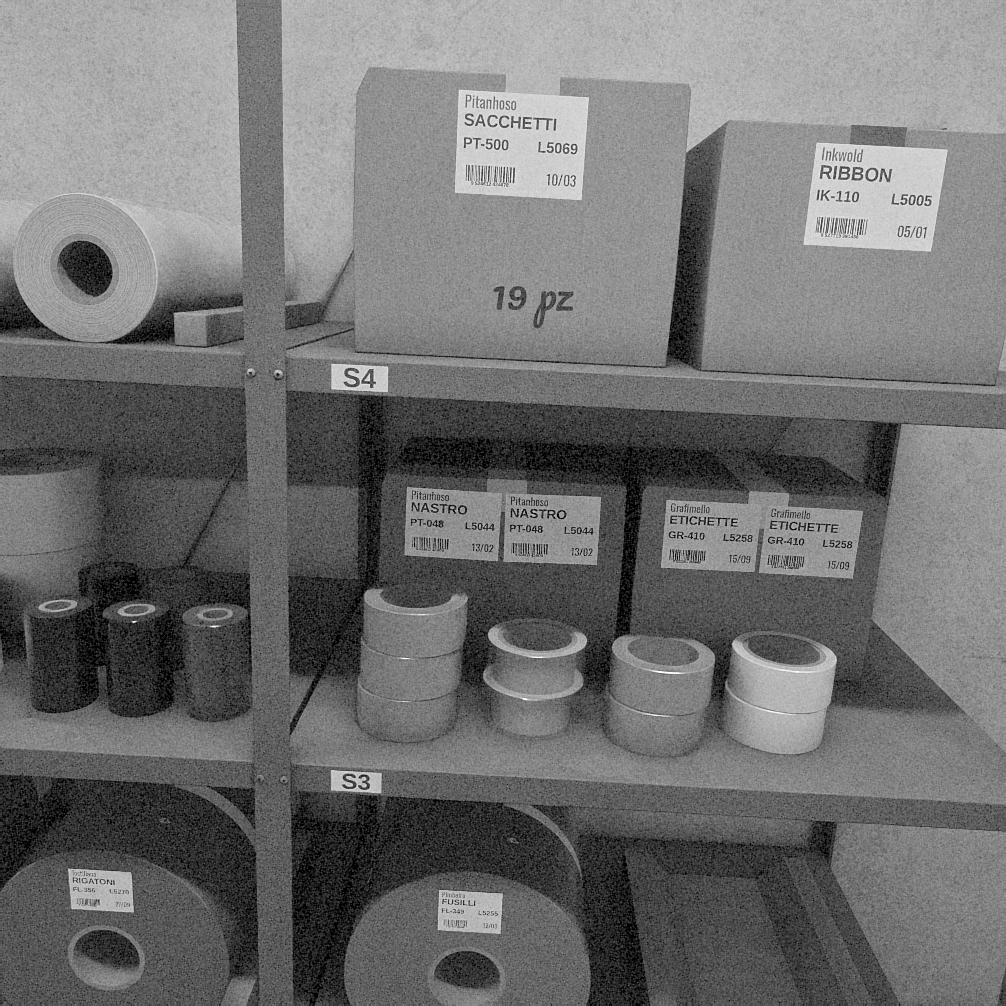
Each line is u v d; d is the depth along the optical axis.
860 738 0.994
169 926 1.005
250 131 0.739
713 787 0.884
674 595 1.119
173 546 1.433
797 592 1.111
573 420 1.367
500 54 1.243
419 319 0.841
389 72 0.788
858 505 1.081
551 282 0.832
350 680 1.071
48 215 0.788
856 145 0.787
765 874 1.419
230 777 0.893
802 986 1.204
